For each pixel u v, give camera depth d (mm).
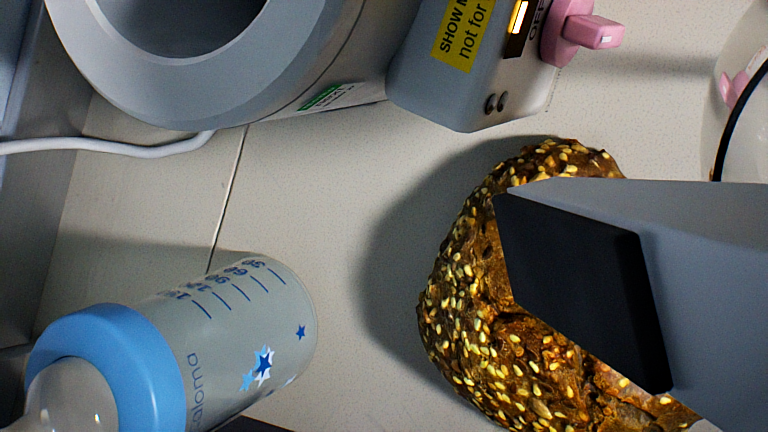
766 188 67
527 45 305
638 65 340
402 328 385
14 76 435
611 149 344
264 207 420
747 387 55
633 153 340
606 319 70
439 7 292
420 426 381
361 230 395
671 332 64
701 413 62
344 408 399
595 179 90
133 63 287
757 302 52
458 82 288
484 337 325
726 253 54
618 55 343
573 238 74
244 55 266
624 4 342
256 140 423
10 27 426
